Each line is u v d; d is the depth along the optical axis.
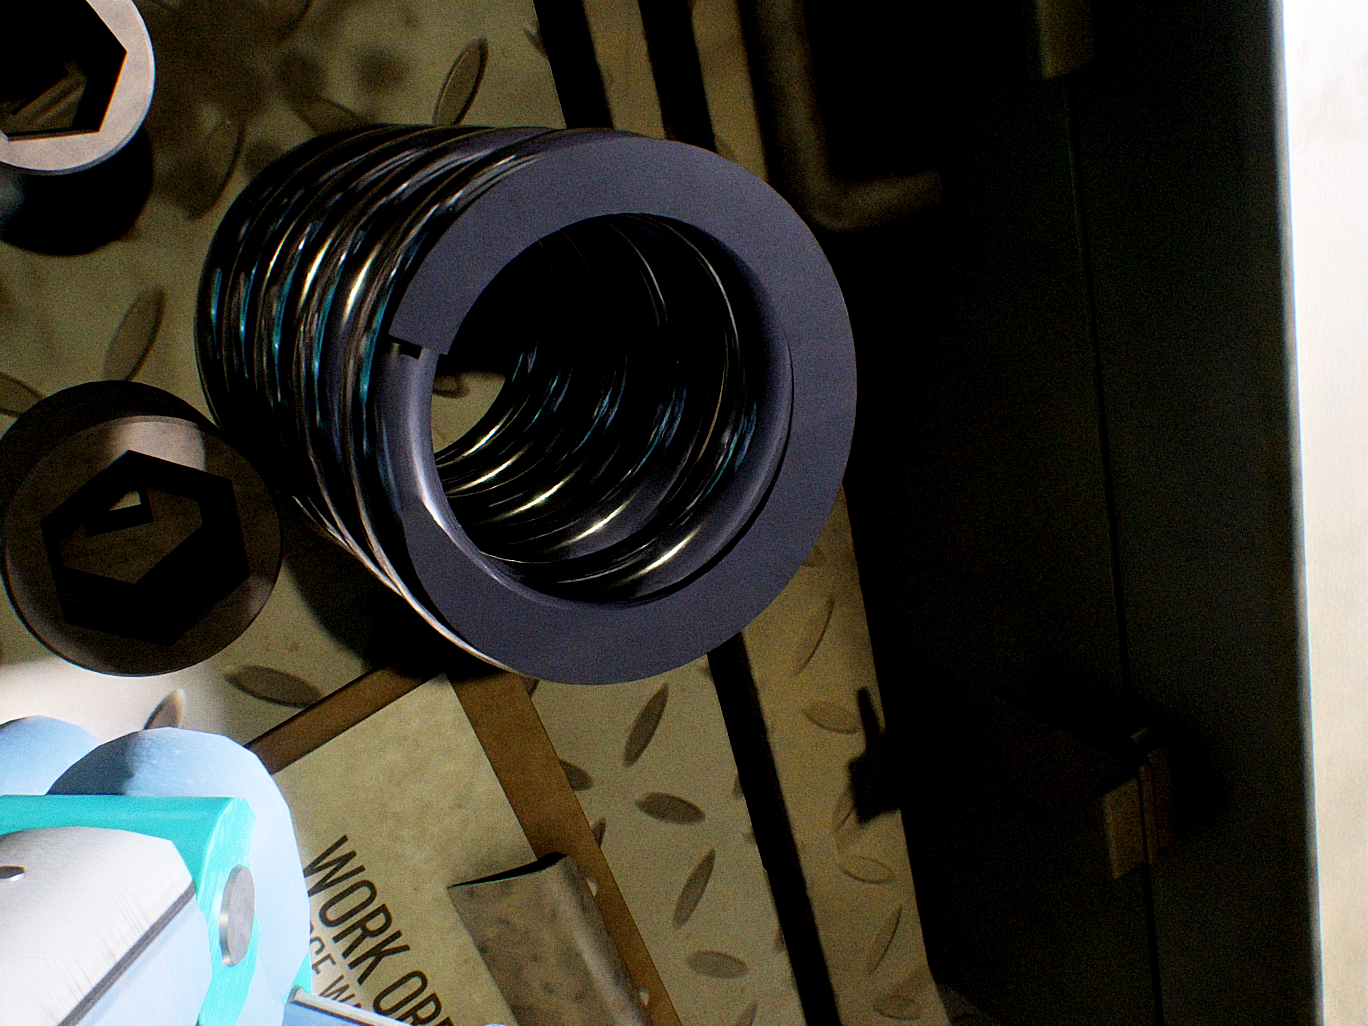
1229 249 0.257
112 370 0.300
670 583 0.261
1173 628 0.307
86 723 0.315
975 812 0.409
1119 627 0.323
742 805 0.417
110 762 0.092
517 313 0.342
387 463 0.209
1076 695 0.346
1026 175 0.295
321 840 0.345
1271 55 0.239
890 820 0.449
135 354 0.301
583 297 0.319
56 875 0.073
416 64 0.317
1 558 0.245
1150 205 0.269
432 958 0.369
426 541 0.214
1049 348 0.308
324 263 0.231
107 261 0.294
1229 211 0.254
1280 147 0.245
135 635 0.260
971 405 0.340
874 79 0.327
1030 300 0.308
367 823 0.350
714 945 0.424
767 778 0.430
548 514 0.285
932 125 0.315
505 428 0.330
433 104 0.321
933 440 0.359
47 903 0.069
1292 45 0.239
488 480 0.325
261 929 0.094
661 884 0.408
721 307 0.252
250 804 0.091
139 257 0.297
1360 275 0.263
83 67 0.268
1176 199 0.263
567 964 0.377
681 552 0.260
